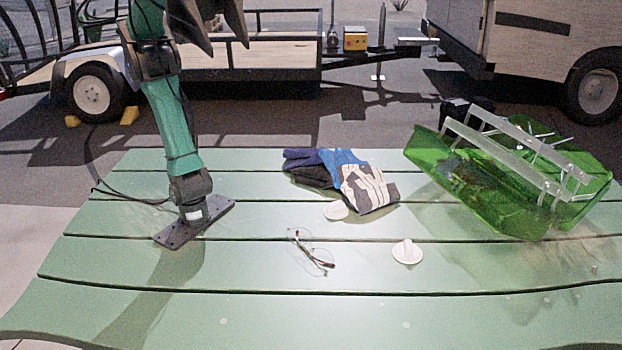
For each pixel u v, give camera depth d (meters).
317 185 0.976
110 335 0.603
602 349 0.571
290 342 0.604
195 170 0.787
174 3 0.418
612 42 2.601
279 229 0.844
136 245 0.803
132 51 0.662
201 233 0.836
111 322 0.628
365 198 0.874
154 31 0.670
